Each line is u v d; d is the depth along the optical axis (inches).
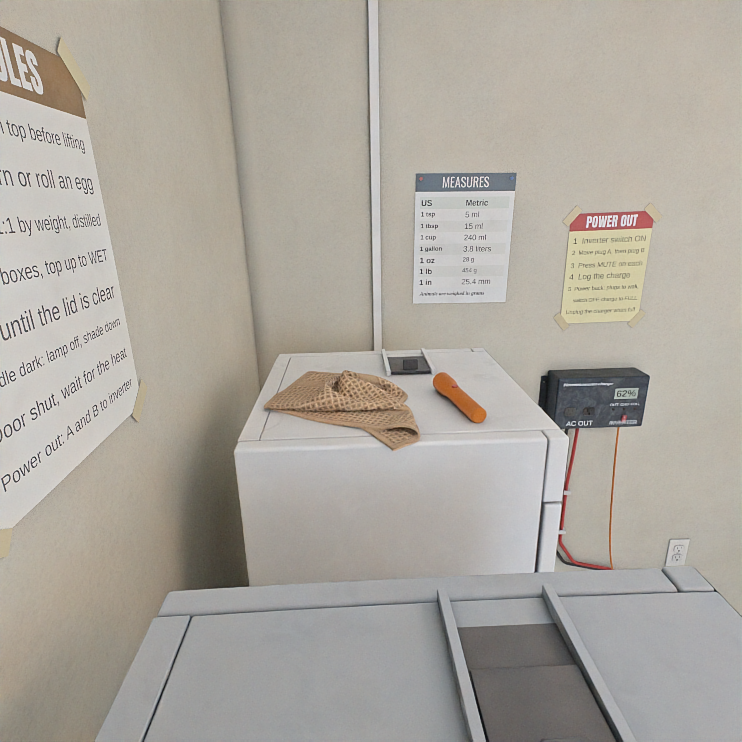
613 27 49.45
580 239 55.80
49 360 18.59
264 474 26.70
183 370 33.12
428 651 14.28
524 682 13.02
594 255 56.46
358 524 28.03
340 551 28.56
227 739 12.10
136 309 26.27
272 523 27.72
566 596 16.34
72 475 20.00
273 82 49.40
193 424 34.83
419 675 13.57
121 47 25.89
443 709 12.68
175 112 33.51
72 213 20.48
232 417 45.90
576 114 51.75
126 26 26.62
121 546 23.92
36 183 18.26
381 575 29.25
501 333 58.97
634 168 53.76
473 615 15.48
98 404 21.95
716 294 58.78
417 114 50.95
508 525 28.56
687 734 12.12
